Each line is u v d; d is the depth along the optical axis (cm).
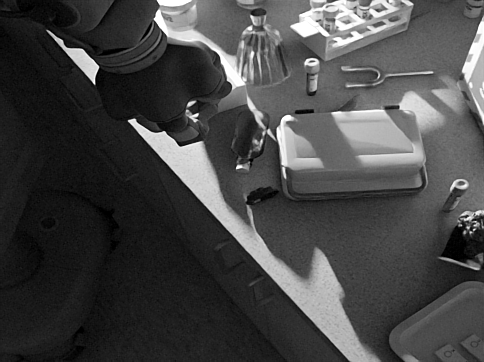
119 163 165.6
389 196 76.5
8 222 109.2
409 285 69.9
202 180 79.6
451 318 67.1
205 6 97.9
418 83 86.3
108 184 184.4
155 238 173.4
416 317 66.5
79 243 145.5
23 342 132.9
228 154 81.5
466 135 80.8
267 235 74.6
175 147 82.7
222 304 161.4
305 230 74.7
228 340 155.9
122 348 156.3
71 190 184.1
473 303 67.9
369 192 72.8
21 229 148.5
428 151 79.8
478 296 68.2
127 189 183.0
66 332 137.2
